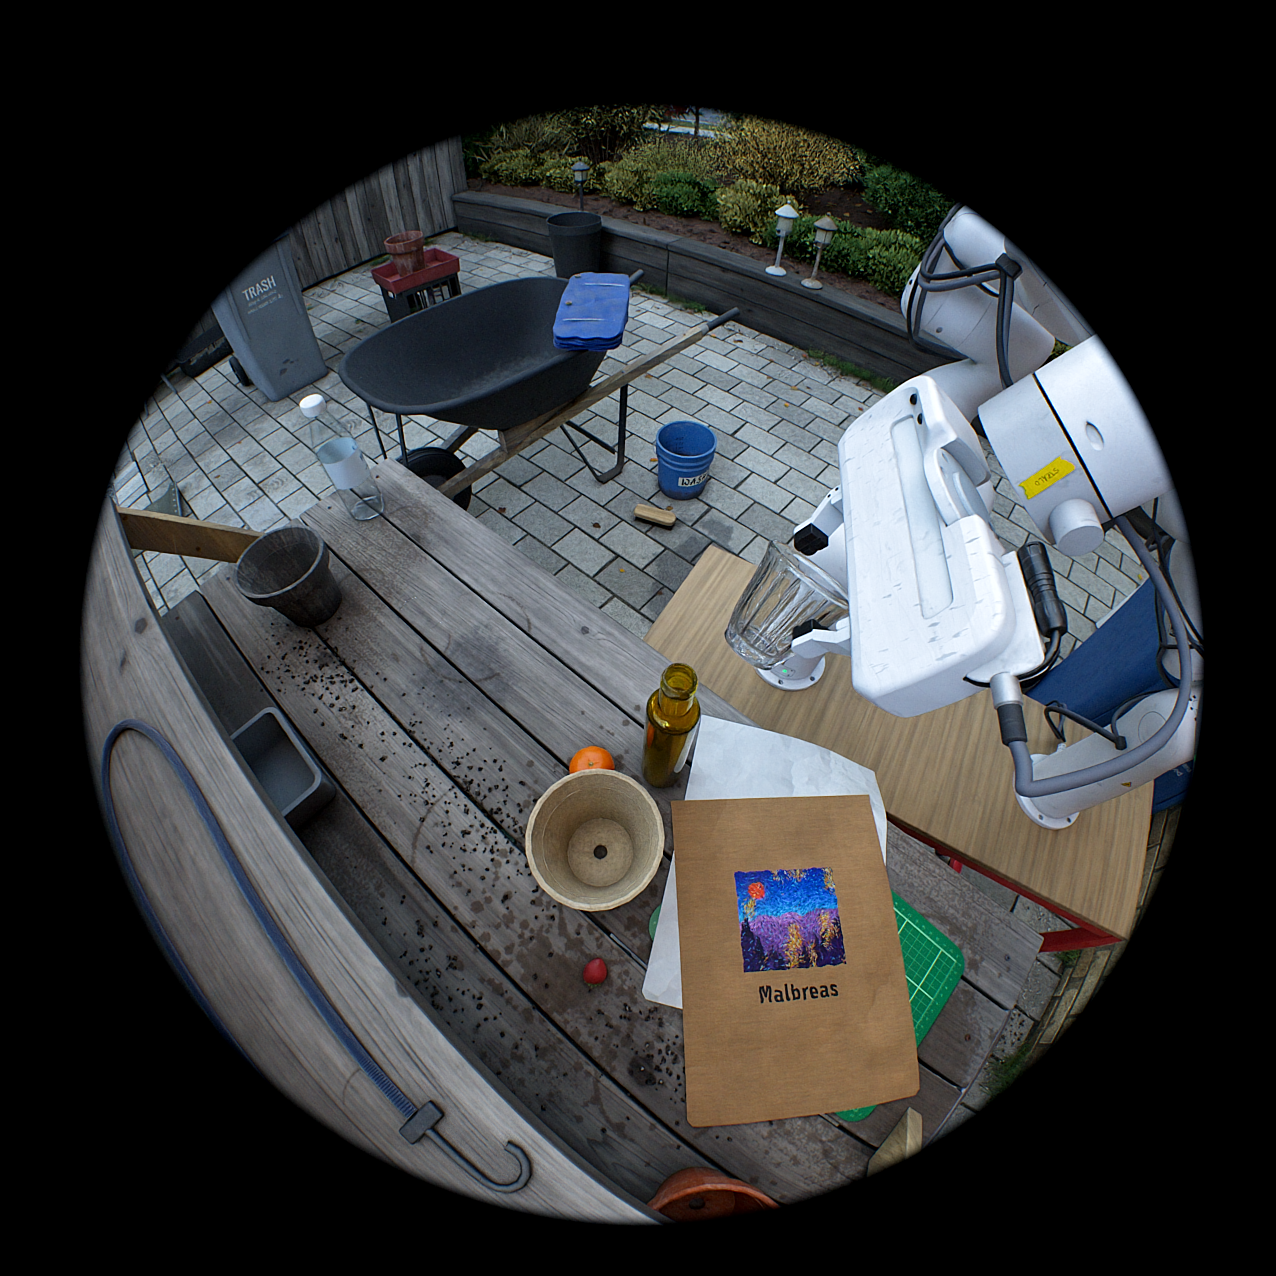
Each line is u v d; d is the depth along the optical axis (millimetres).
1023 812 706
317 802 531
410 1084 236
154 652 368
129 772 315
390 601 705
